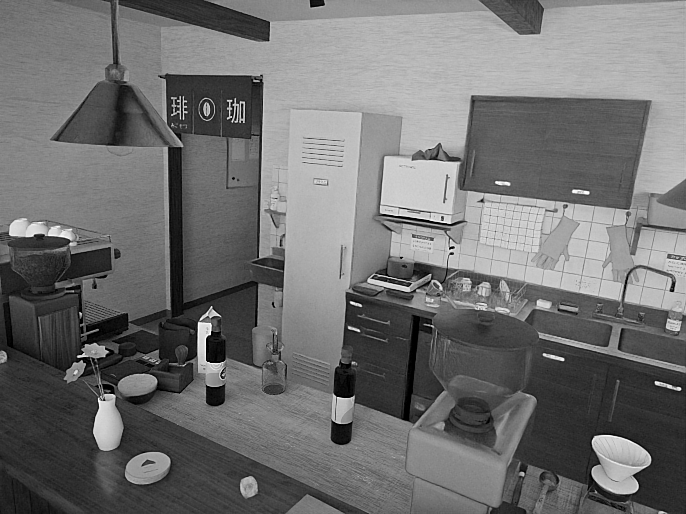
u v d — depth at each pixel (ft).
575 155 8.353
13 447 3.800
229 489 3.516
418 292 10.080
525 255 9.954
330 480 4.470
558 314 9.397
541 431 8.478
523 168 8.853
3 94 10.661
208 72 13.083
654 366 7.435
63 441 3.906
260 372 6.309
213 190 16.360
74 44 11.736
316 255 10.293
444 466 3.171
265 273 11.868
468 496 3.129
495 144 9.013
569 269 9.601
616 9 8.521
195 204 15.807
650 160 8.668
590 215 9.256
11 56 10.662
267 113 12.404
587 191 8.359
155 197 14.461
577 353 7.937
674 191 1.742
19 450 3.772
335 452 4.858
